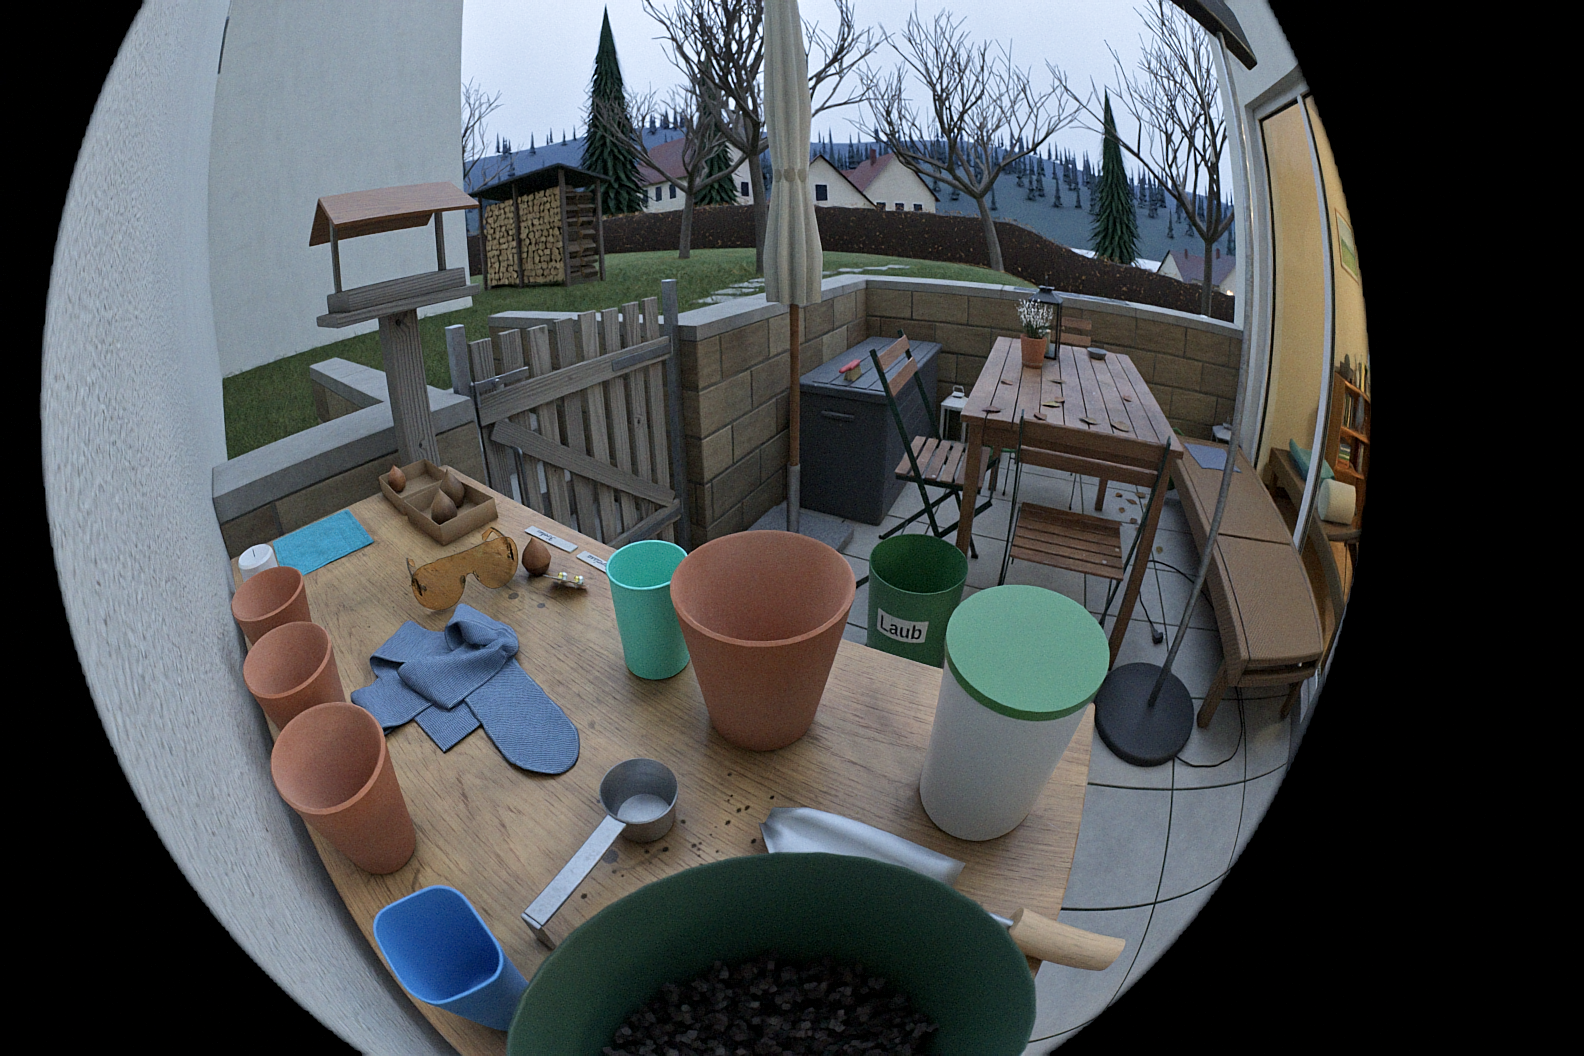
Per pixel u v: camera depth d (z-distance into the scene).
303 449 0.925
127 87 0.093
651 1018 0.153
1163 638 1.259
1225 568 1.039
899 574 1.623
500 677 0.453
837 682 0.440
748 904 0.183
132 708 0.063
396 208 0.811
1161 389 2.272
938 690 0.409
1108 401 1.427
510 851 0.283
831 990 0.177
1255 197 1.420
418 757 0.351
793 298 1.916
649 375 1.907
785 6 1.611
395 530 0.724
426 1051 0.093
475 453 1.242
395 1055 0.053
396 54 5.212
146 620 0.130
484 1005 0.124
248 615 0.380
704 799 0.337
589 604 0.572
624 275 9.321
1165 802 0.702
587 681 0.459
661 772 0.331
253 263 4.240
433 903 0.168
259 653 0.312
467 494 0.812
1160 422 1.210
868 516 2.387
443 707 0.403
